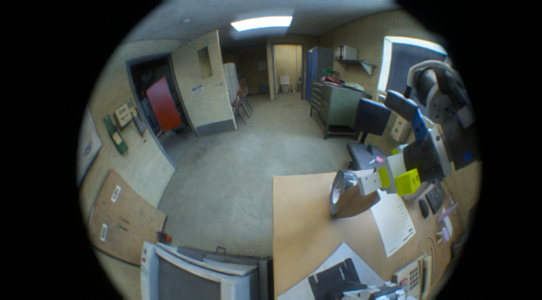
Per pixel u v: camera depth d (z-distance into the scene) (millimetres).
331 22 868
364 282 149
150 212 677
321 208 337
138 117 624
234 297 123
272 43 2125
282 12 736
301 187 395
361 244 238
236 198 1181
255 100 3816
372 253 209
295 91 4781
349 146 997
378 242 226
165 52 570
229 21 799
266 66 3791
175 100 3801
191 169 1518
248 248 832
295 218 322
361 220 290
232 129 2176
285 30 1636
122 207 312
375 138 1337
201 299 115
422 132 56
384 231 243
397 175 82
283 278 205
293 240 277
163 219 851
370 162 825
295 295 163
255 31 1571
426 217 194
